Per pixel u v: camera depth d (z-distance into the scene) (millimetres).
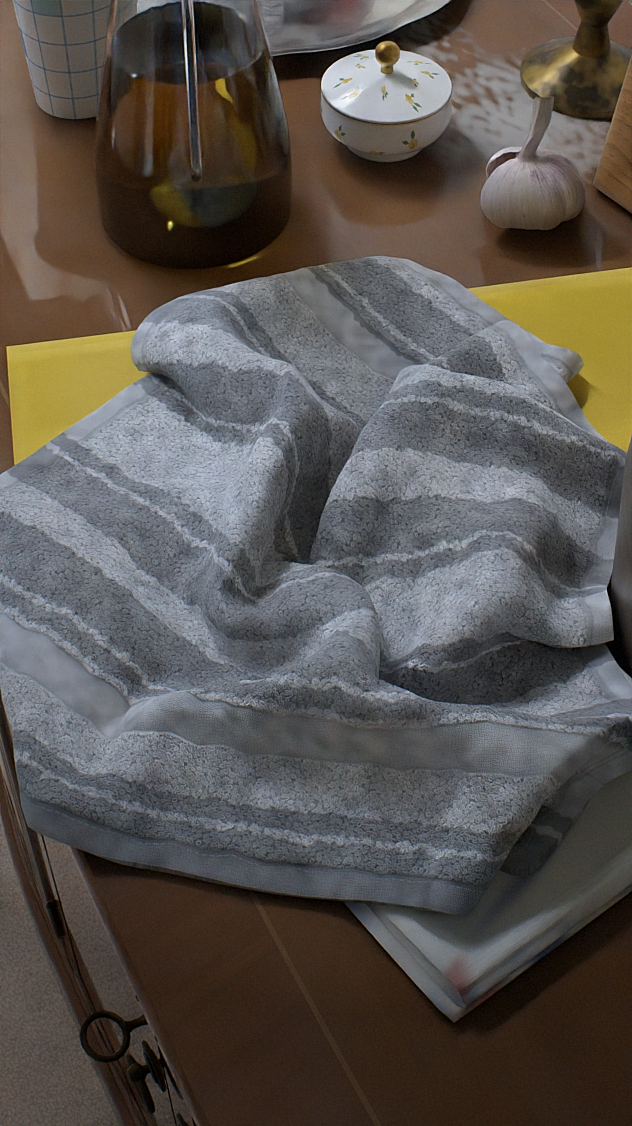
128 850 581
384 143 901
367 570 675
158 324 771
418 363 785
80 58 919
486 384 719
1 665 634
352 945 559
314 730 589
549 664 646
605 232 883
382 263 828
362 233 875
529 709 628
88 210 883
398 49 905
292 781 593
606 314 822
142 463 728
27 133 937
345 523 678
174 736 607
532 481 700
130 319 816
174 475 721
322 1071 521
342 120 902
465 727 571
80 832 579
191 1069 520
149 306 824
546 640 644
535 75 983
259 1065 522
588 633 648
